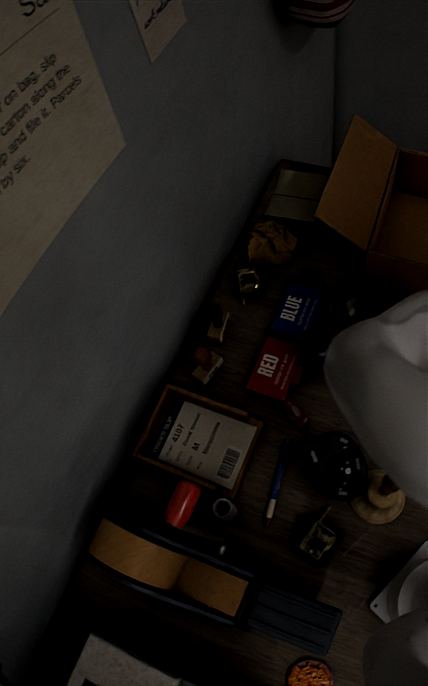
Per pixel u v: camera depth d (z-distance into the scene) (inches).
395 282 29.27
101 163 18.77
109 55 16.88
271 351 29.83
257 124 33.88
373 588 22.94
